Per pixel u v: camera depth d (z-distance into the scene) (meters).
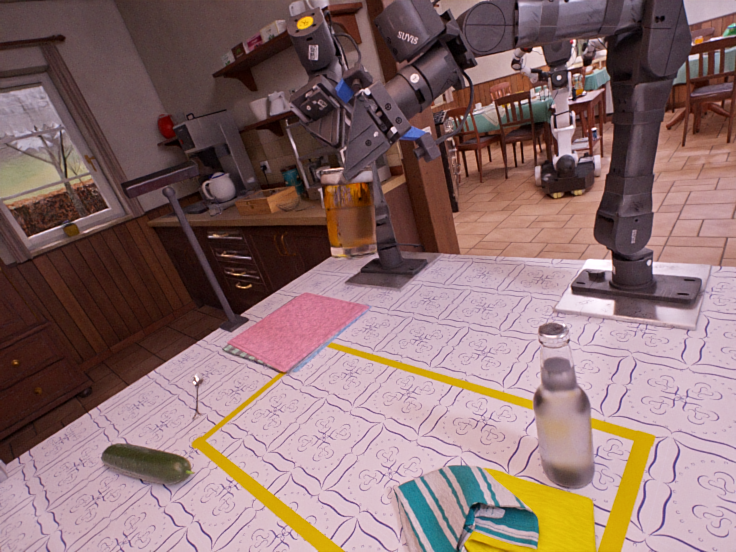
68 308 3.152
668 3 0.511
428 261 1.081
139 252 3.472
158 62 3.190
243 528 0.519
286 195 2.238
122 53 3.243
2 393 2.499
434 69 0.520
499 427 0.546
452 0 6.648
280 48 2.175
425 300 0.916
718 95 3.692
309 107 0.646
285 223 2.017
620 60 0.580
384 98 0.501
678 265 0.743
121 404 0.888
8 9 2.748
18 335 2.529
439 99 7.137
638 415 0.502
